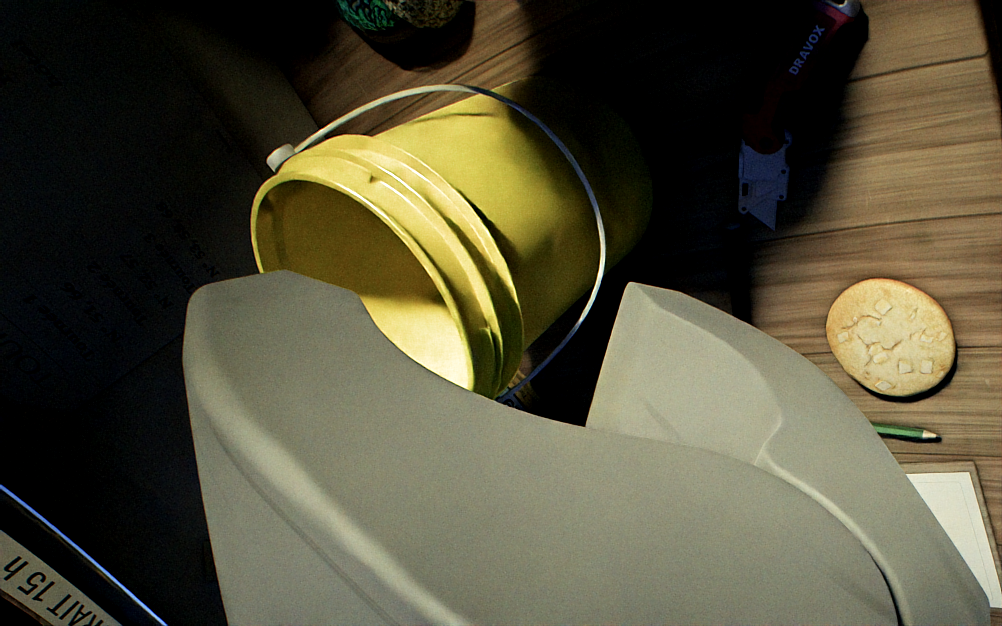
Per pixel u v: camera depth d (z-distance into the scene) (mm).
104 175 376
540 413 680
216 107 421
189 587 473
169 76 394
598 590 65
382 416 70
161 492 445
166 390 435
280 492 61
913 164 359
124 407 412
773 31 324
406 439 69
